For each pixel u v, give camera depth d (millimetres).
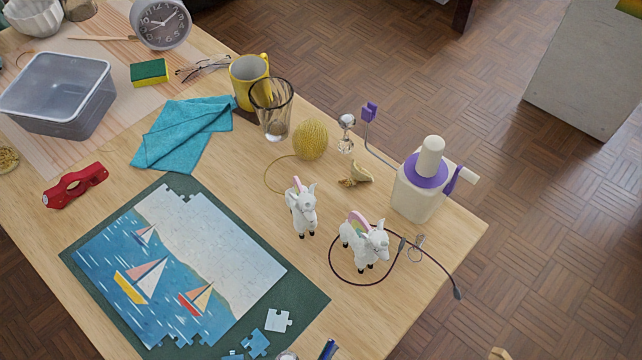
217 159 900
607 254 1570
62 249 792
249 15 2333
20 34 1122
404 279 757
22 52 1082
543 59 1783
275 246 792
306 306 727
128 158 903
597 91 1712
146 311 723
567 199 1696
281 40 2220
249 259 772
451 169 752
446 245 791
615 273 1531
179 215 821
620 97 1664
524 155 1813
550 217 1654
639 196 1701
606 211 1666
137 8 983
